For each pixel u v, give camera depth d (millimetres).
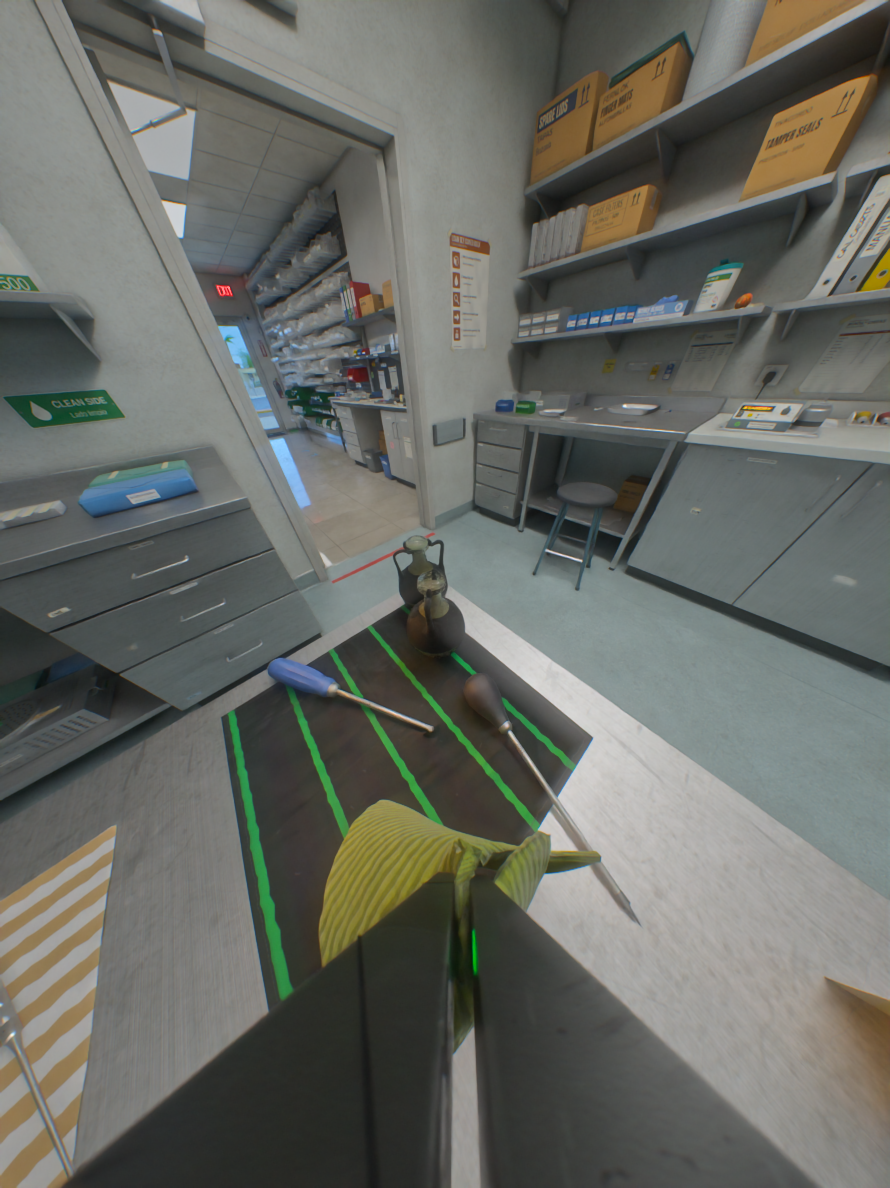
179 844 231
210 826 239
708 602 1562
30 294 680
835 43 877
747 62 959
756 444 1098
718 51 1005
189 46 792
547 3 1287
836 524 1054
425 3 1045
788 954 173
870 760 956
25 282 682
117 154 792
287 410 7117
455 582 1871
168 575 884
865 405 1216
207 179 2838
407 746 279
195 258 4610
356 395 3732
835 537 1070
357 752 277
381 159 1227
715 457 1222
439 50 1127
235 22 821
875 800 874
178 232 3759
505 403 2027
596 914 189
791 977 166
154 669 986
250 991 174
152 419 1078
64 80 709
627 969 172
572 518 1947
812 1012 157
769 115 1096
